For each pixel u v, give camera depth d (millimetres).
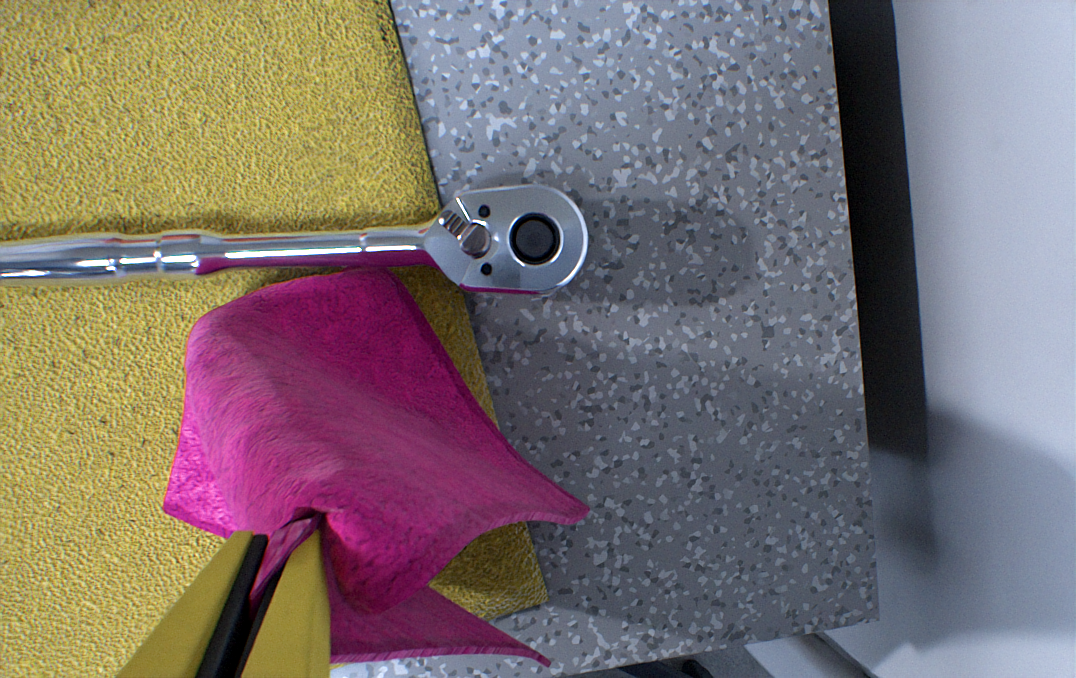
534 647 319
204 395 196
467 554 308
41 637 287
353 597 126
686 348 313
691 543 323
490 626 254
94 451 282
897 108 331
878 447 395
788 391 321
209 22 269
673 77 299
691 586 326
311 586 114
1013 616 304
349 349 272
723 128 304
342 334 272
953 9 283
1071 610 271
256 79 274
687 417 317
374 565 124
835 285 319
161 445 286
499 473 272
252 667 99
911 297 345
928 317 334
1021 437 286
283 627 106
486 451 287
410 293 292
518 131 293
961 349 314
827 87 308
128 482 285
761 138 307
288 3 272
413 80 285
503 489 211
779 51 304
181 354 283
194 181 276
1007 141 268
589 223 301
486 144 292
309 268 285
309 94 278
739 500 324
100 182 271
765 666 626
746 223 310
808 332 320
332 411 185
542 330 304
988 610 321
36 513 281
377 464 147
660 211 305
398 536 127
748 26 301
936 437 342
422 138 286
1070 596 271
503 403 305
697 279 310
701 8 297
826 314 320
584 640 322
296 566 118
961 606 340
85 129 268
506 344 302
